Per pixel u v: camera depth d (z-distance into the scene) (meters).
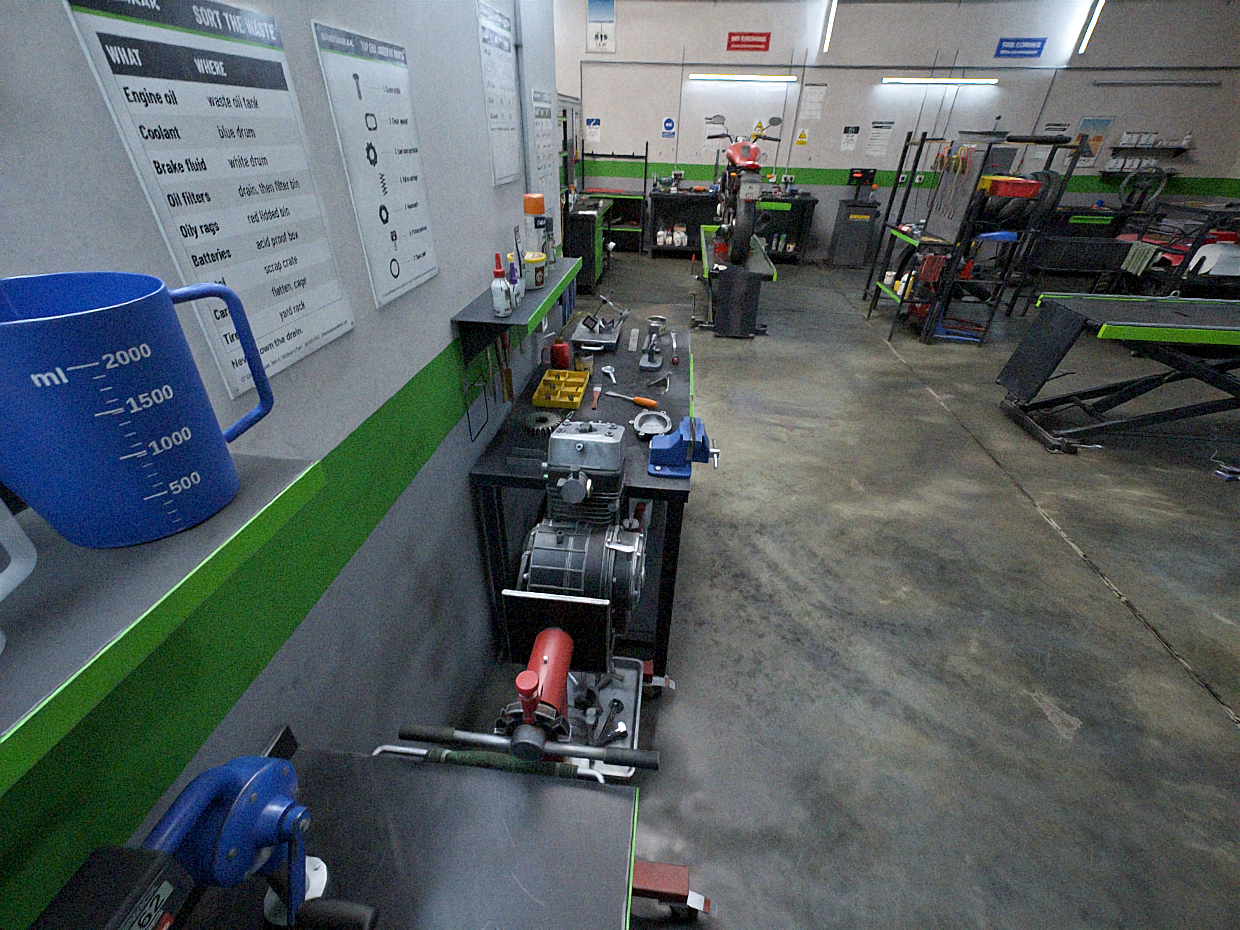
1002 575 2.472
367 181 0.943
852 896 1.427
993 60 6.935
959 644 2.132
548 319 2.393
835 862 1.490
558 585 1.080
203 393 0.463
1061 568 2.526
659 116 7.612
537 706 0.816
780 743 1.766
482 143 1.466
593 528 1.148
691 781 1.656
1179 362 3.141
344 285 0.900
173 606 0.407
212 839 0.543
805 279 7.230
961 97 7.161
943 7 6.719
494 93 1.516
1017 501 2.974
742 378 4.324
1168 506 2.977
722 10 6.941
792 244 7.826
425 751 0.935
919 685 1.968
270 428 0.764
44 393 0.366
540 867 0.734
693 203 8.152
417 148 1.108
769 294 6.533
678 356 2.300
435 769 0.838
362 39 0.902
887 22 6.842
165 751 0.643
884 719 1.851
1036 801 1.645
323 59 0.812
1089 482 3.159
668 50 7.212
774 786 1.652
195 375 0.452
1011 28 6.761
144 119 0.556
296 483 0.529
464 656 1.649
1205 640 2.195
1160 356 3.134
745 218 4.833
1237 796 1.685
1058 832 1.576
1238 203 4.612
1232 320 3.170
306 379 0.831
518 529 2.165
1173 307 3.386
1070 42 6.778
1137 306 3.392
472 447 1.569
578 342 2.369
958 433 3.628
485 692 1.891
